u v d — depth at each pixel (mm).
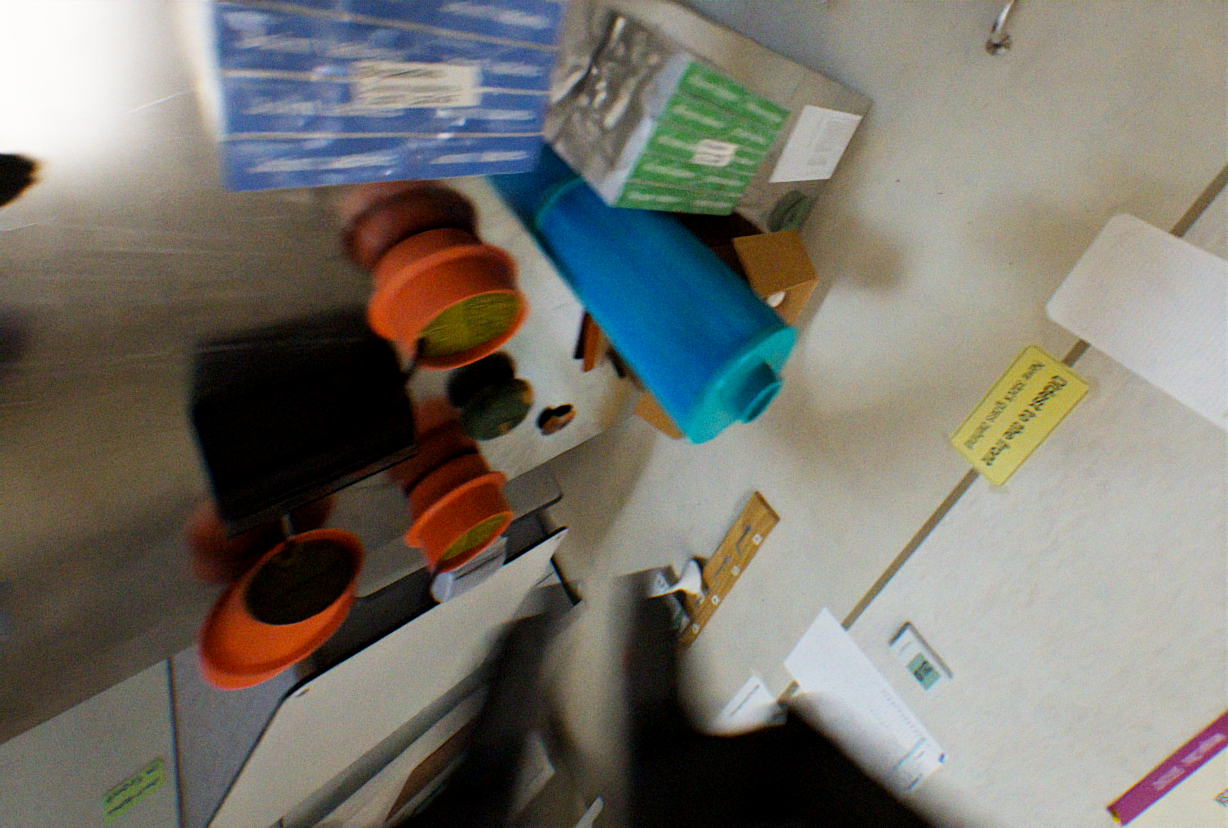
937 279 830
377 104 223
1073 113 720
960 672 796
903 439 858
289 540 412
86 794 824
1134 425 672
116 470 303
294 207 297
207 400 320
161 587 369
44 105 208
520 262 458
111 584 340
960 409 804
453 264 343
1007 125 772
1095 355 699
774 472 1014
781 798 63
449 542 480
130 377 282
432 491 510
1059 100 731
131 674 391
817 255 966
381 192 330
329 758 762
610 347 666
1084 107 713
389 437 356
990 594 773
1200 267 635
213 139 253
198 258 276
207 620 379
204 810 674
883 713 869
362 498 474
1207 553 626
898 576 859
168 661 805
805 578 966
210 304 292
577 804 1352
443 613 779
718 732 74
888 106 887
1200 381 633
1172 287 651
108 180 233
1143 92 673
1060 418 722
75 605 329
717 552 1079
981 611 780
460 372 479
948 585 810
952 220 817
